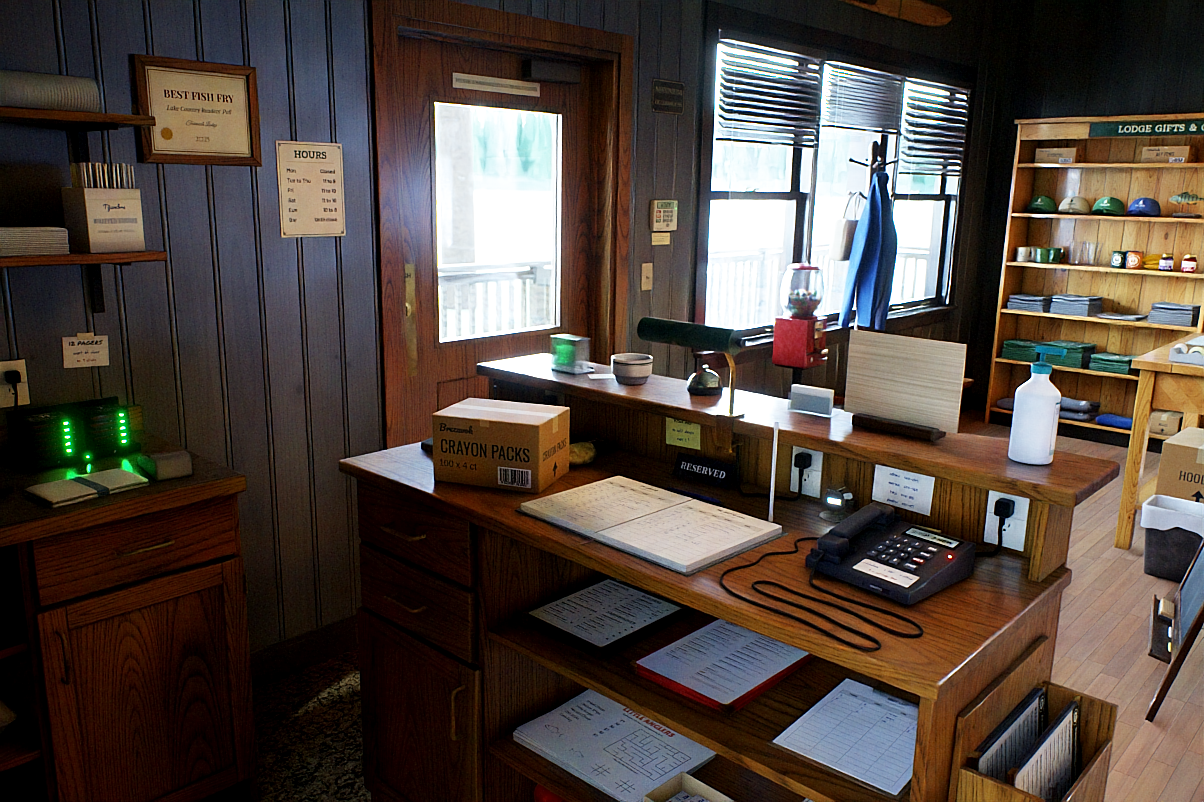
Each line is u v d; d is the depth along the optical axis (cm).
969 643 136.6
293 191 284.3
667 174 410.1
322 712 289.4
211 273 270.4
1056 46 633.7
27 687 206.3
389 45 298.4
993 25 628.4
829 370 543.9
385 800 232.4
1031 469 163.1
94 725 211.5
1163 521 396.6
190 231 264.1
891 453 172.0
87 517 199.2
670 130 406.7
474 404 211.5
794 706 171.8
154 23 248.5
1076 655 334.9
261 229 279.2
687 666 182.1
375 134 300.6
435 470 205.0
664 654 186.6
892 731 163.5
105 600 207.8
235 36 264.3
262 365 286.7
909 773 151.9
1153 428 601.4
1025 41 646.2
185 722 227.3
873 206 457.5
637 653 190.0
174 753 226.6
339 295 301.9
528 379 235.2
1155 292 614.9
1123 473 554.8
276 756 267.0
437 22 310.5
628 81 380.3
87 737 210.8
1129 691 311.5
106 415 234.1
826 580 157.5
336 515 314.8
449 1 312.0
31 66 229.9
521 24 335.6
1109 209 604.2
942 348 178.2
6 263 209.7
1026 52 646.8
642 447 228.9
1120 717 295.9
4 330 234.9
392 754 228.4
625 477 210.9
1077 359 623.1
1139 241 616.6
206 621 226.9
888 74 534.6
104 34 240.3
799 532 179.3
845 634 138.5
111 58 242.4
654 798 183.2
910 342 182.6
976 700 142.5
